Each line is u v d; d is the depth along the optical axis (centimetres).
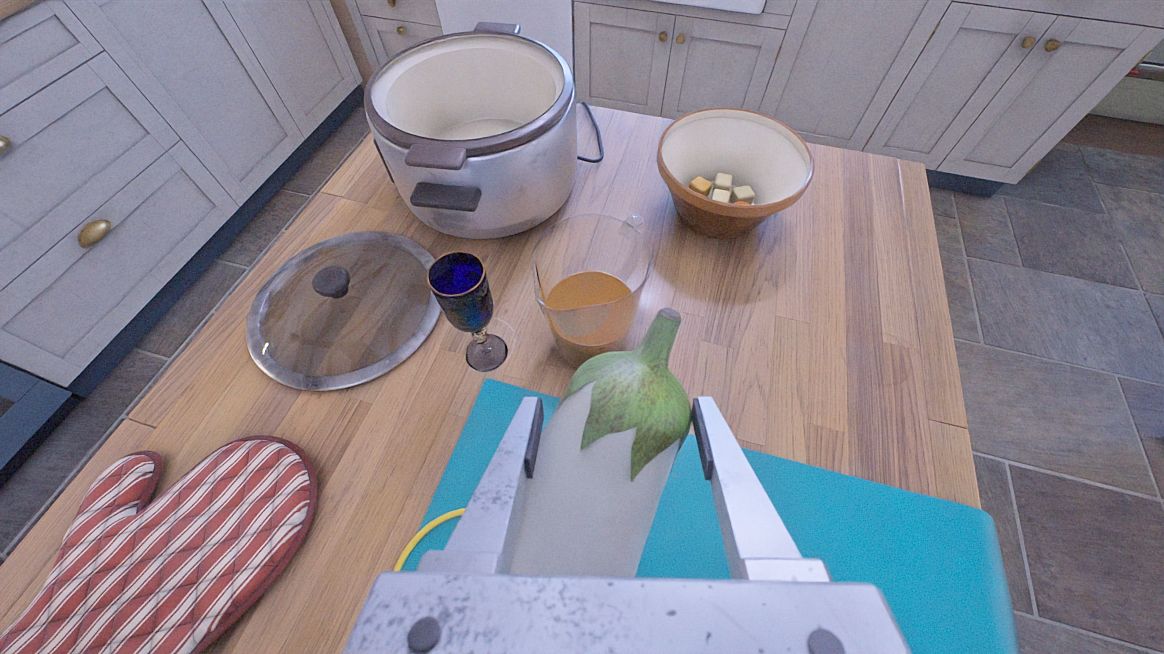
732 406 51.1
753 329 56.5
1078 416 145.3
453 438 49.2
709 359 54.2
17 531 127.5
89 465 47.6
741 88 184.9
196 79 153.3
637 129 77.7
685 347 55.1
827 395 51.8
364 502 45.7
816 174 71.6
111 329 145.7
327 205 68.0
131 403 148.2
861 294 59.3
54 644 37.4
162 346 159.2
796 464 47.6
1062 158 212.4
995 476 135.4
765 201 64.9
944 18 147.8
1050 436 141.8
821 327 56.6
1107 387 150.6
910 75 163.8
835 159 73.5
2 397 123.1
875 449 48.5
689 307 58.2
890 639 8.3
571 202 68.3
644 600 9.1
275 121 185.5
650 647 8.4
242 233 187.5
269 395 51.8
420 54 61.9
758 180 66.4
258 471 44.8
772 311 57.9
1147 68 209.6
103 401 148.3
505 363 54.0
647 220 66.3
